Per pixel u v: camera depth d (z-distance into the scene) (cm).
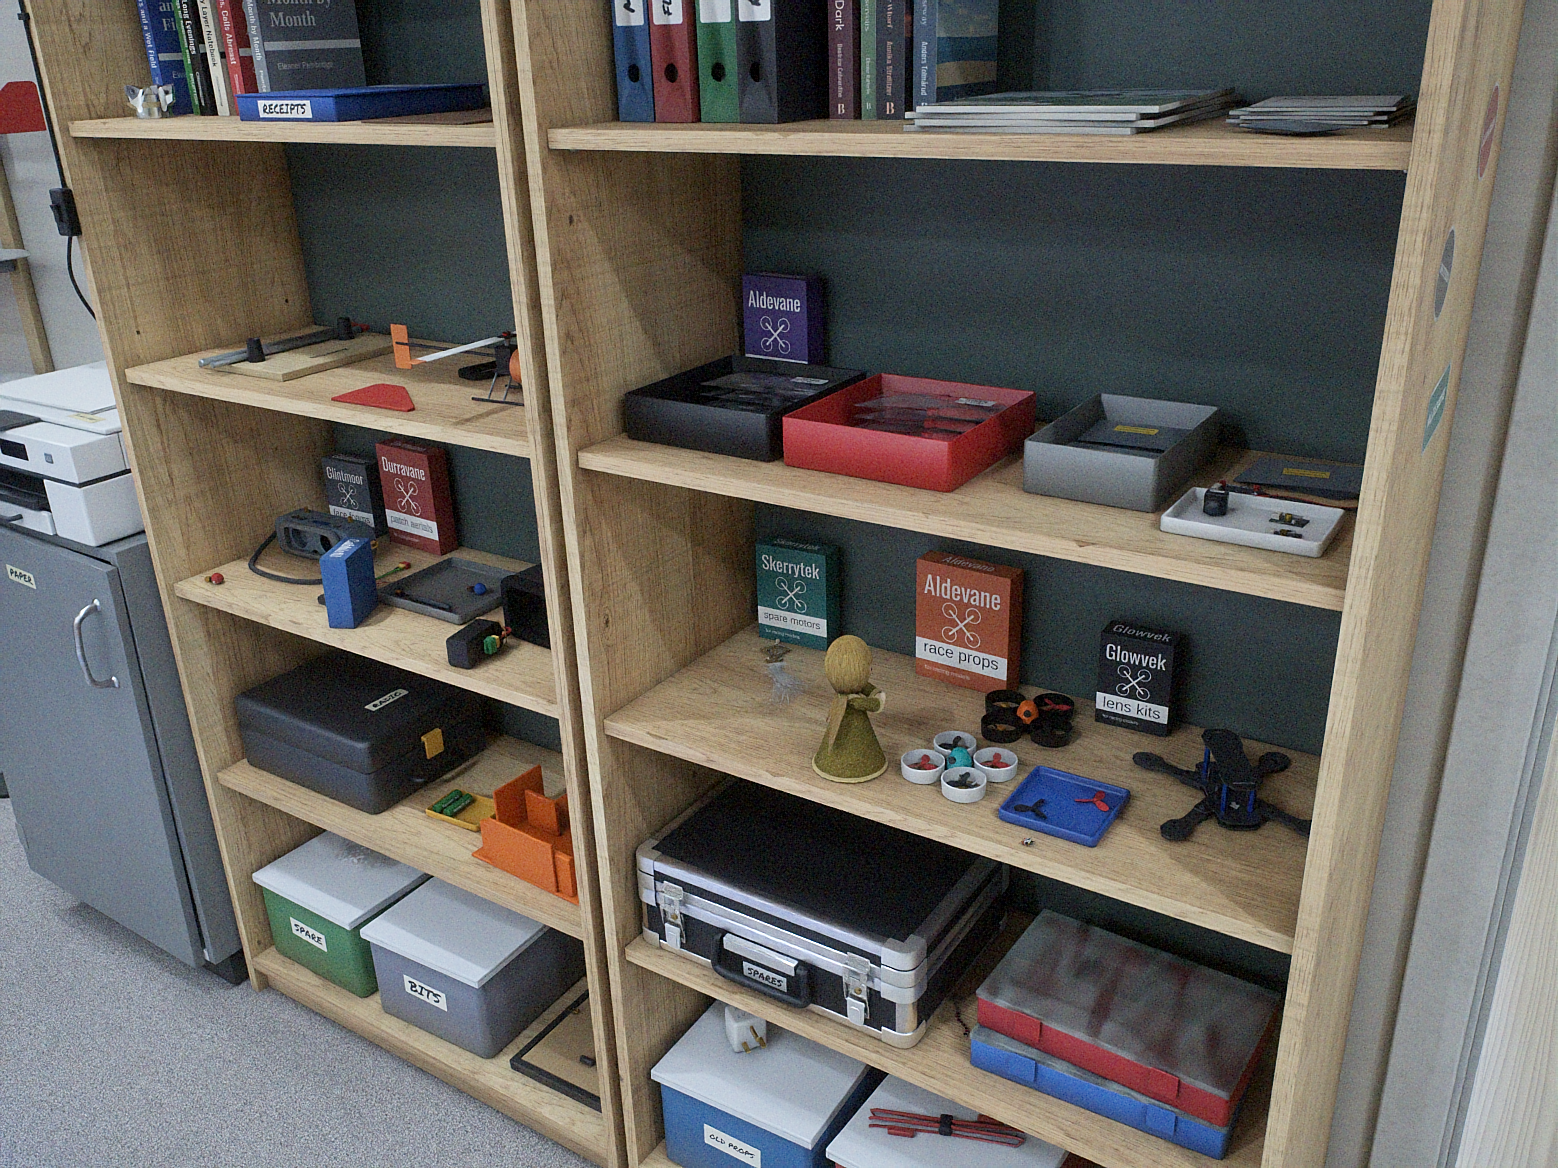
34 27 162.4
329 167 190.4
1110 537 110.1
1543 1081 193.1
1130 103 100.6
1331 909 112.5
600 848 156.5
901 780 136.1
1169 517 110.0
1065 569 147.0
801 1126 160.5
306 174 193.6
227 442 195.6
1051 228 134.5
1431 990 139.5
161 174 179.3
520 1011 198.0
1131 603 144.0
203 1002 218.4
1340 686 100.1
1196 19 120.3
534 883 174.8
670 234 144.1
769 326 152.3
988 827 127.7
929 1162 154.8
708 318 152.8
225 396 169.0
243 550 201.4
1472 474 121.4
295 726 194.9
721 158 149.1
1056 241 134.7
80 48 167.3
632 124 127.3
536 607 175.1
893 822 131.2
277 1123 193.4
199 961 216.6
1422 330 92.7
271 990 220.7
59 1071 204.7
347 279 196.6
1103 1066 133.4
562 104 126.6
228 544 199.0
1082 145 98.0
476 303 183.5
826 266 150.6
